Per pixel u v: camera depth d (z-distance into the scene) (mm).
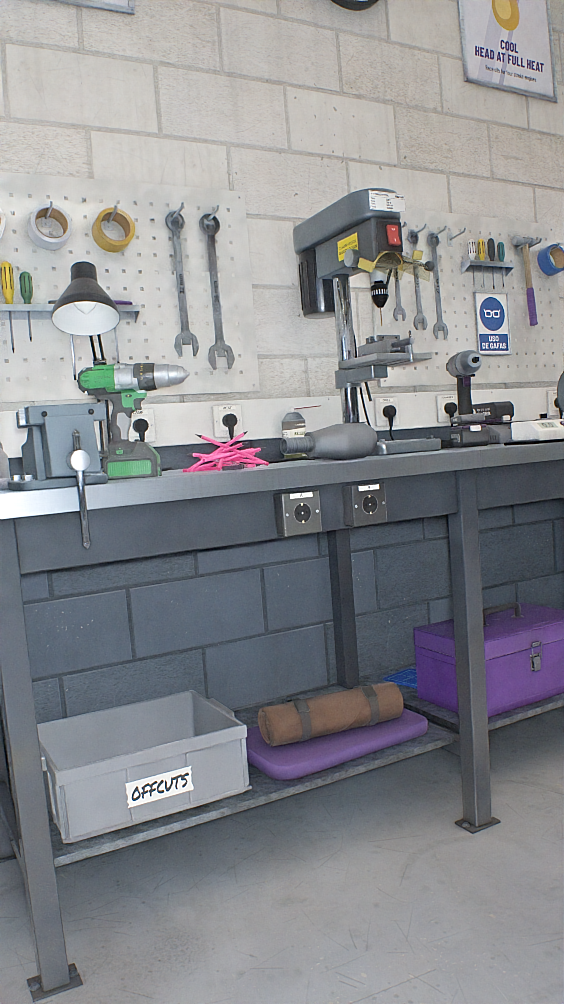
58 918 1311
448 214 2445
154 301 1994
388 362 1913
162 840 1840
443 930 1410
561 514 2762
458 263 2470
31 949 1439
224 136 2091
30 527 1280
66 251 1882
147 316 1986
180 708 1821
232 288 2097
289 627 2245
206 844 1807
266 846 1777
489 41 2527
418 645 2064
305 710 1746
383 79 2334
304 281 2112
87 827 1434
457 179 2485
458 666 1772
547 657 1990
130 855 1778
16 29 1820
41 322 1880
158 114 2003
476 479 1739
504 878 1562
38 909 1295
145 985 1318
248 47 2115
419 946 1369
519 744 2240
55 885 1308
